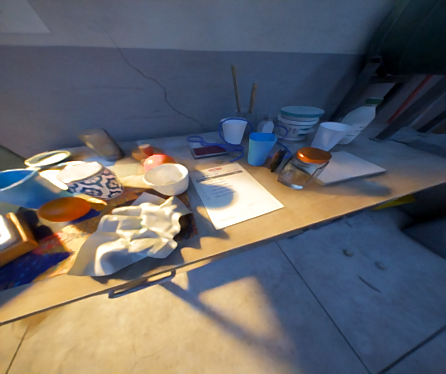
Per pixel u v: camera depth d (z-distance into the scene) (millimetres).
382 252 919
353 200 281
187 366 570
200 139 522
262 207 265
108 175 253
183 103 477
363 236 1006
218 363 576
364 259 886
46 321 673
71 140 472
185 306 713
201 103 494
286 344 615
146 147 326
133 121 479
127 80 386
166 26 327
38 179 213
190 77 422
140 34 325
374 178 336
